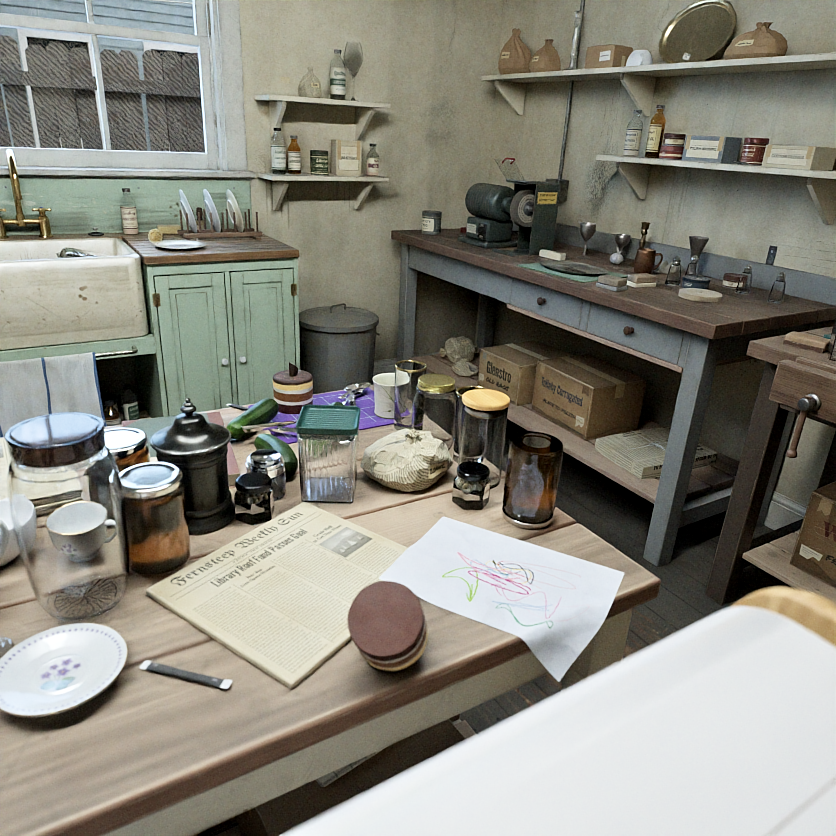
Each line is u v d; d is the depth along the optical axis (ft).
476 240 10.478
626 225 10.027
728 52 7.617
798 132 7.695
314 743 2.378
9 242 8.694
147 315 8.801
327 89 10.523
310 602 2.886
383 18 10.570
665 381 9.886
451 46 11.312
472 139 12.153
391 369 13.007
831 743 1.118
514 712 5.759
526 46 10.747
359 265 11.905
